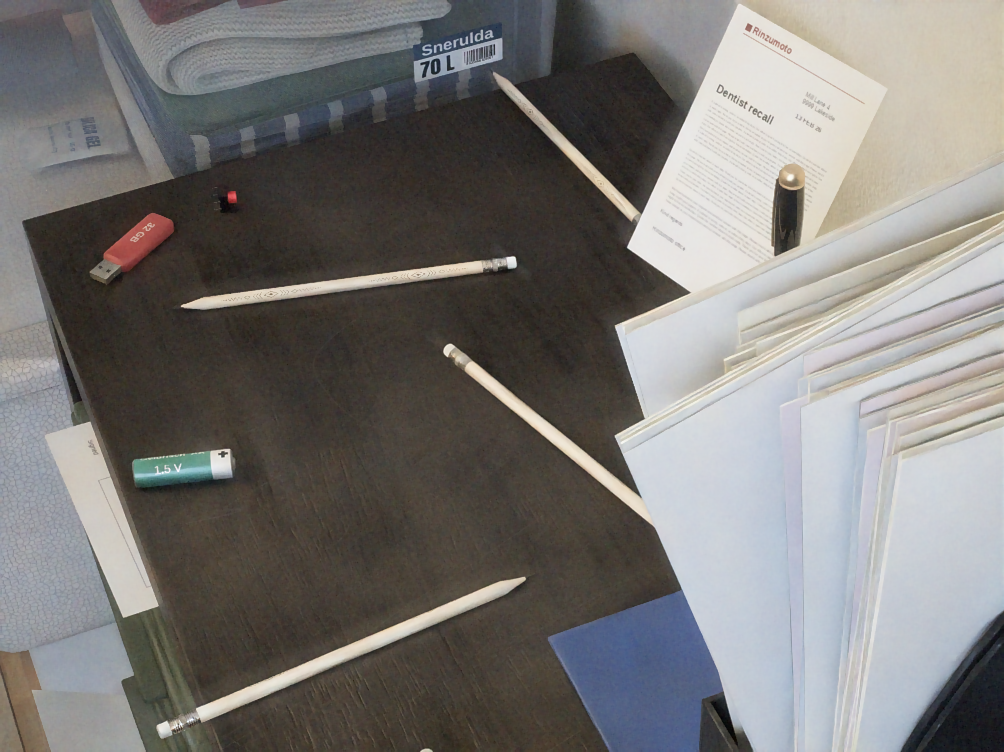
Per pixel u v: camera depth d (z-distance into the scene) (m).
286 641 0.936
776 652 0.724
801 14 1.086
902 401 0.617
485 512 0.989
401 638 0.933
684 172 1.100
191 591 0.959
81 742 1.345
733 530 0.665
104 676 1.612
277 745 0.894
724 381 0.618
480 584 0.956
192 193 1.176
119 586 1.065
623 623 0.932
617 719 0.894
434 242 1.136
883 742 0.694
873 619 0.647
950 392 0.607
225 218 1.158
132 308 1.106
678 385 0.663
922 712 0.691
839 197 1.109
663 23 1.275
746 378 0.617
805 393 0.623
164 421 1.042
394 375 1.060
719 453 0.634
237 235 1.147
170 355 1.078
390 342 1.078
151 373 1.068
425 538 0.978
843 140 1.034
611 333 1.077
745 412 0.626
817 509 0.641
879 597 0.634
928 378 0.615
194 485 1.009
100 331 1.093
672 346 0.652
